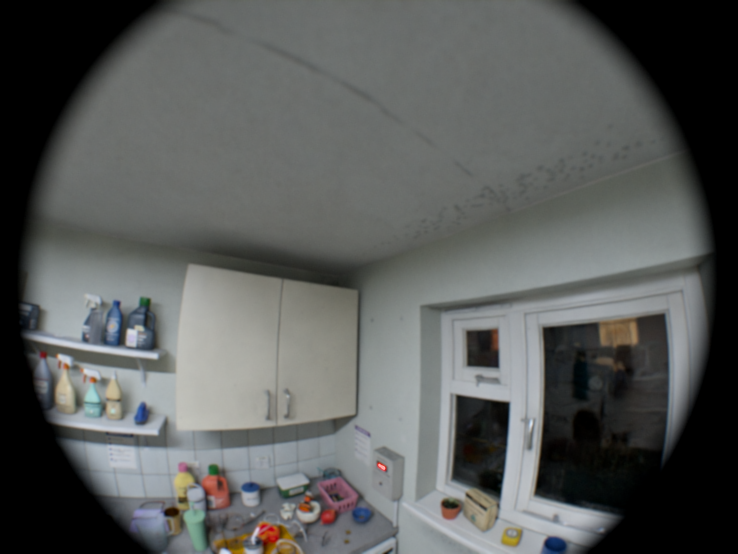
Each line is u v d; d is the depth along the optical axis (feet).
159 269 3.247
